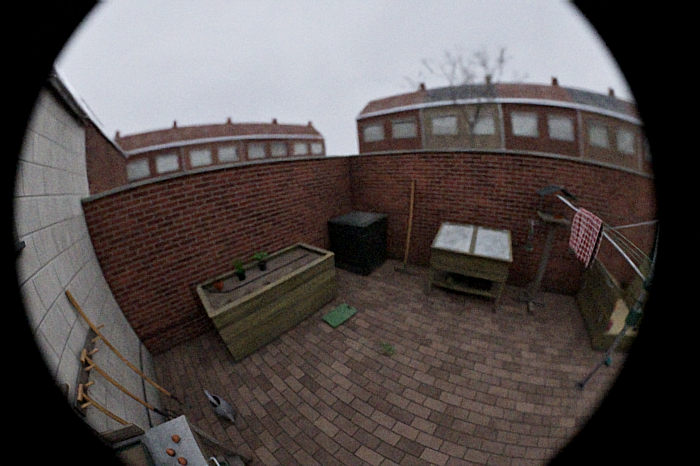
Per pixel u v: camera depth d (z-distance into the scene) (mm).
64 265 433
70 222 593
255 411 1057
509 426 535
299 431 919
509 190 1949
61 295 323
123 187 1152
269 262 2505
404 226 3228
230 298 1735
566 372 604
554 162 1396
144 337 1307
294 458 689
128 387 564
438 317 1974
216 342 1794
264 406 1117
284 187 2656
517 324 1463
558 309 1325
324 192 3246
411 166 2859
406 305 2294
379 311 2267
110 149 1708
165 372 1205
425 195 2835
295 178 2773
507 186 1956
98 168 1247
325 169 3194
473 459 433
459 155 2313
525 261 1937
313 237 3187
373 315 2210
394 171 3080
